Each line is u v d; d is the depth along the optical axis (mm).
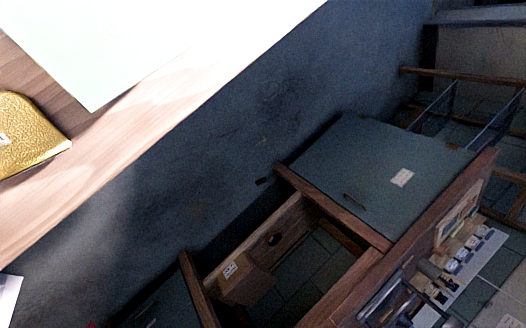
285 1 362
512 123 1633
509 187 1415
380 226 1047
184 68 328
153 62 261
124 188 1129
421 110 1979
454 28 1659
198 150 1248
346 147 1410
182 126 1148
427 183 1070
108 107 300
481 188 1136
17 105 244
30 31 205
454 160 1081
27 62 247
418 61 1955
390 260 919
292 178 1456
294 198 1448
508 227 1302
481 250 1265
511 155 1514
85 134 300
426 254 1137
